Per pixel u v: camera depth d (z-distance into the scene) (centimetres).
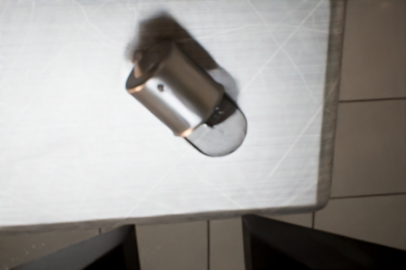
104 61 16.7
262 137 18.1
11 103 16.9
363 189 136.9
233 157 18.2
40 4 15.9
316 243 6.9
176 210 18.8
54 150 17.6
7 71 16.5
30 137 17.4
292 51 17.1
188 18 16.4
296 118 17.9
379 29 122.0
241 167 18.4
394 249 6.3
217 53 16.9
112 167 18.0
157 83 15.3
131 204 18.6
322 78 17.5
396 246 144.1
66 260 7.2
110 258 7.6
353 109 128.6
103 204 18.5
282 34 16.8
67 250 7.8
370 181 136.2
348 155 133.0
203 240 138.3
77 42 16.4
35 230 18.7
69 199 18.3
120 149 17.8
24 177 17.9
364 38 122.5
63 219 18.6
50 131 17.4
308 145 18.3
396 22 121.7
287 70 17.3
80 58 16.6
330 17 16.8
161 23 16.4
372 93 127.5
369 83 126.5
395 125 131.1
